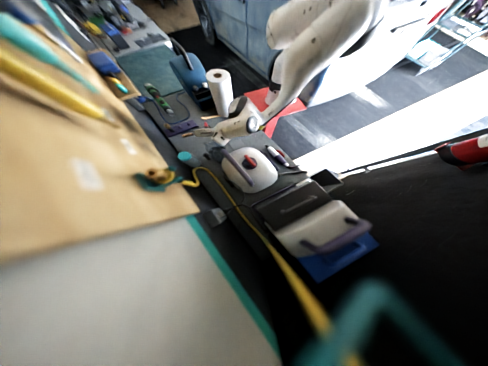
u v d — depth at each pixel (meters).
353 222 0.261
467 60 2.237
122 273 0.118
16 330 0.065
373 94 1.993
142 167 0.252
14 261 0.077
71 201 0.111
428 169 0.682
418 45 1.911
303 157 1.677
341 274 0.326
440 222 0.337
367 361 0.178
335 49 0.265
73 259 0.098
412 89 2.031
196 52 2.228
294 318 0.277
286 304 0.318
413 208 0.440
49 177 0.109
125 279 0.117
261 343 0.210
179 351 0.113
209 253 0.267
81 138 0.171
